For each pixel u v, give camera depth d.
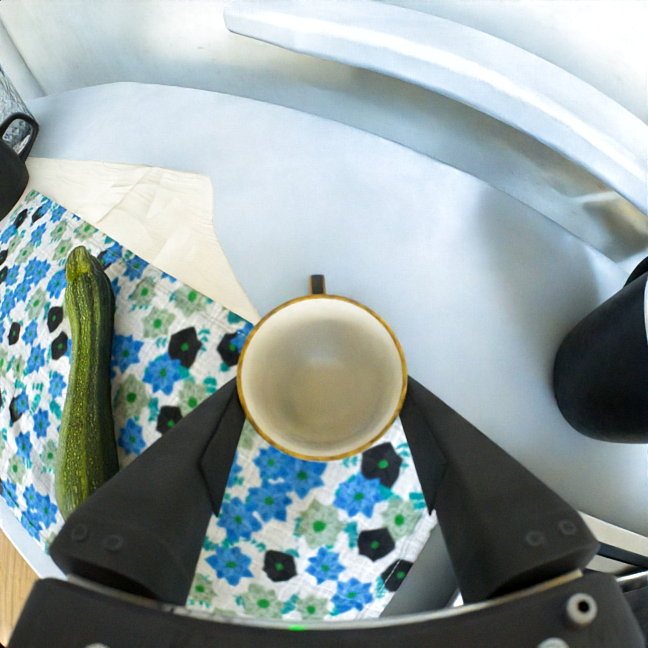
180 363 0.180
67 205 0.229
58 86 0.546
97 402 0.149
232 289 0.197
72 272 0.159
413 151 0.241
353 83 0.317
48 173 0.249
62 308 0.193
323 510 0.154
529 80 0.143
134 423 0.167
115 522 0.053
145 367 0.179
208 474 0.083
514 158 0.296
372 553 0.145
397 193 0.223
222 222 0.215
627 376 0.106
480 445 0.084
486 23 0.185
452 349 0.185
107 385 0.163
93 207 0.226
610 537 0.117
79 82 0.506
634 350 0.103
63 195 0.234
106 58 0.409
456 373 0.180
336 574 0.141
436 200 0.222
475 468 0.075
